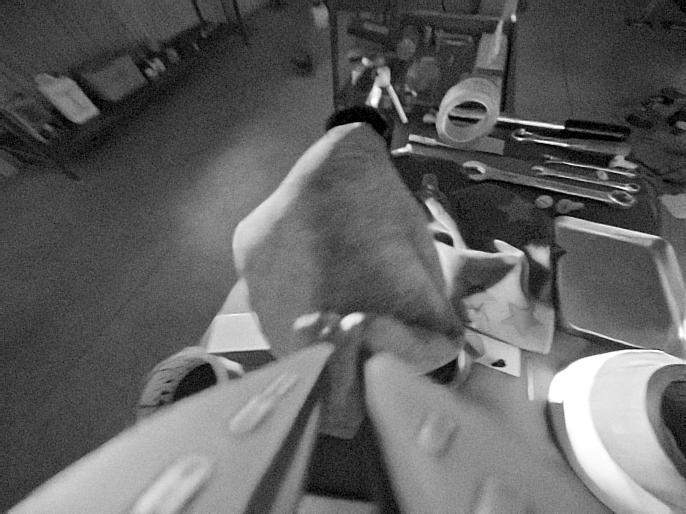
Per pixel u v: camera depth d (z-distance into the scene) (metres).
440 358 0.147
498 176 0.450
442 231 0.375
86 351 1.218
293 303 0.144
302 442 0.060
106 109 1.969
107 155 2.023
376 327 0.096
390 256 0.116
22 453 1.017
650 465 0.182
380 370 0.063
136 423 0.239
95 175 1.900
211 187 1.780
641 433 0.185
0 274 1.470
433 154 0.501
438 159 0.492
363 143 0.086
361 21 0.421
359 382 0.085
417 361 0.130
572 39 2.770
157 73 2.173
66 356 1.210
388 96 0.578
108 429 1.047
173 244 1.532
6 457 1.012
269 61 2.794
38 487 0.959
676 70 2.342
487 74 0.819
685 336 0.297
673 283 0.327
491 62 0.818
